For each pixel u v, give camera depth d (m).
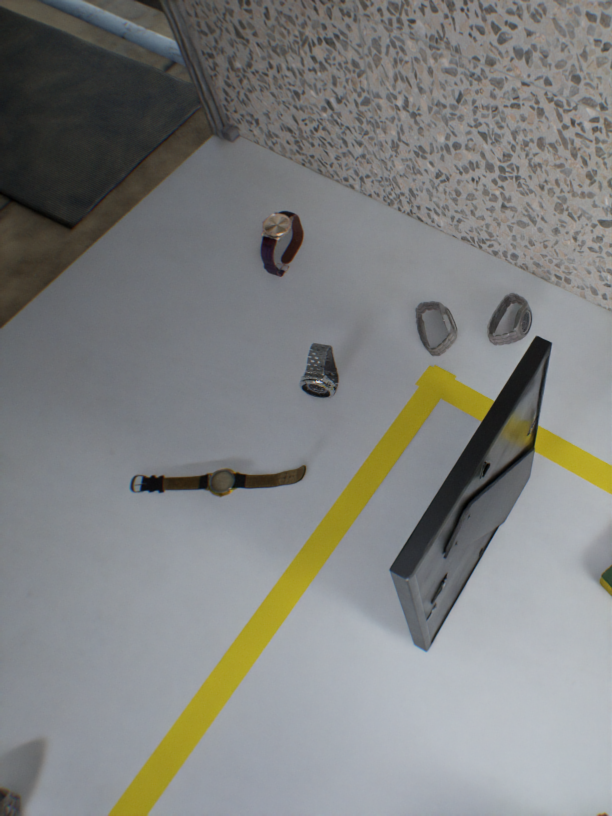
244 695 0.822
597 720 0.812
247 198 1.168
